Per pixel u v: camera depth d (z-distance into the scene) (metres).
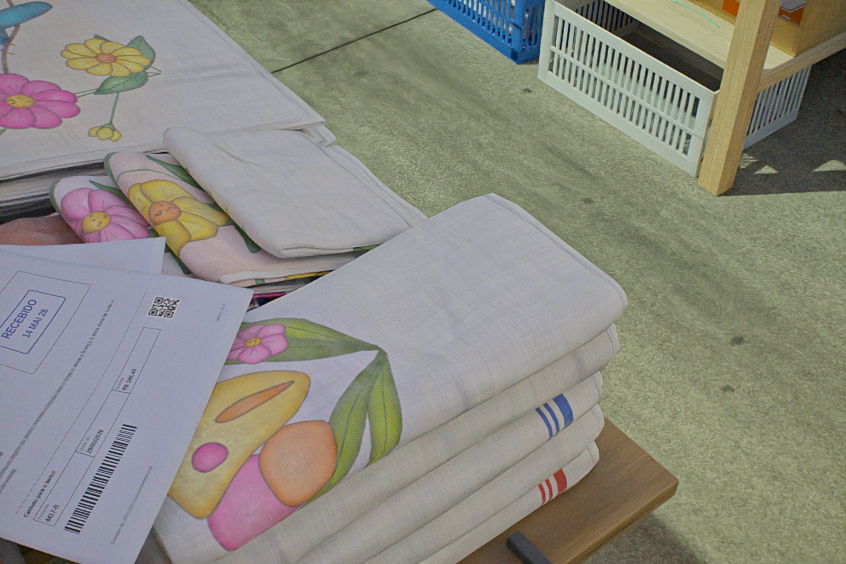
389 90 2.547
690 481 1.785
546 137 2.434
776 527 1.727
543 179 2.328
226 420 0.658
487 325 0.716
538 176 2.335
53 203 0.809
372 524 0.713
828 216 2.265
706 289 2.103
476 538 0.815
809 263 2.163
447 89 2.556
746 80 2.119
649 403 1.899
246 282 0.758
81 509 0.597
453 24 2.758
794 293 2.102
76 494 0.604
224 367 0.687
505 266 0.759
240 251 0.770
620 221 2.238
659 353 1.983
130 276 0.729
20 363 0.667
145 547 0.652
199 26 1.094
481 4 2.659
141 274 0.730
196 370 0.677
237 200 0.783
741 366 1.965
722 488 1.777
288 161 0.876
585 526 0.853
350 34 2.713
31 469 0.609
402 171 2.336
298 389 0.673
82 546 0.580
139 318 0.705
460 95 2.540
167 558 0.627
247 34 2.701
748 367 1.964
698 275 2.130
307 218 0.807
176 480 0.634
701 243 2.197
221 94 0.994
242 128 0.954
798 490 1.778
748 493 1.771
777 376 1.951
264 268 0.773
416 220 0.896
